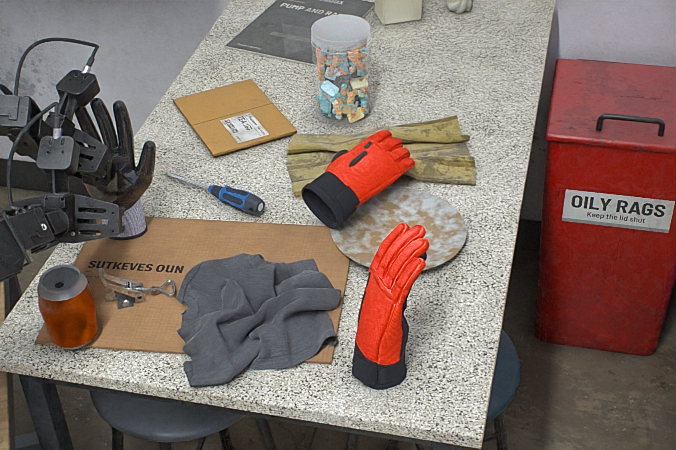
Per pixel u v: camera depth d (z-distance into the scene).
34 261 2.784
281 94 1.984
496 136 1.845
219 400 1.384
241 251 1.607
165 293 1.522
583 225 2.231
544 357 2.441
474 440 1.313
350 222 1.643
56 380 1.496
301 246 1.612
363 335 1.352
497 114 1.902
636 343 2.409
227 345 1.423
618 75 2.272
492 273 1.554
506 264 1.569
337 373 1.403
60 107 1.464
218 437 2.283
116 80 2.734
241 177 1.772
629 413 2.298
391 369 1.361
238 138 1.845
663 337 2.480
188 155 1.830
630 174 2.122
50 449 1.598
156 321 1.489
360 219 1.652
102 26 2.641
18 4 2.661
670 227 2.181
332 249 1.604
